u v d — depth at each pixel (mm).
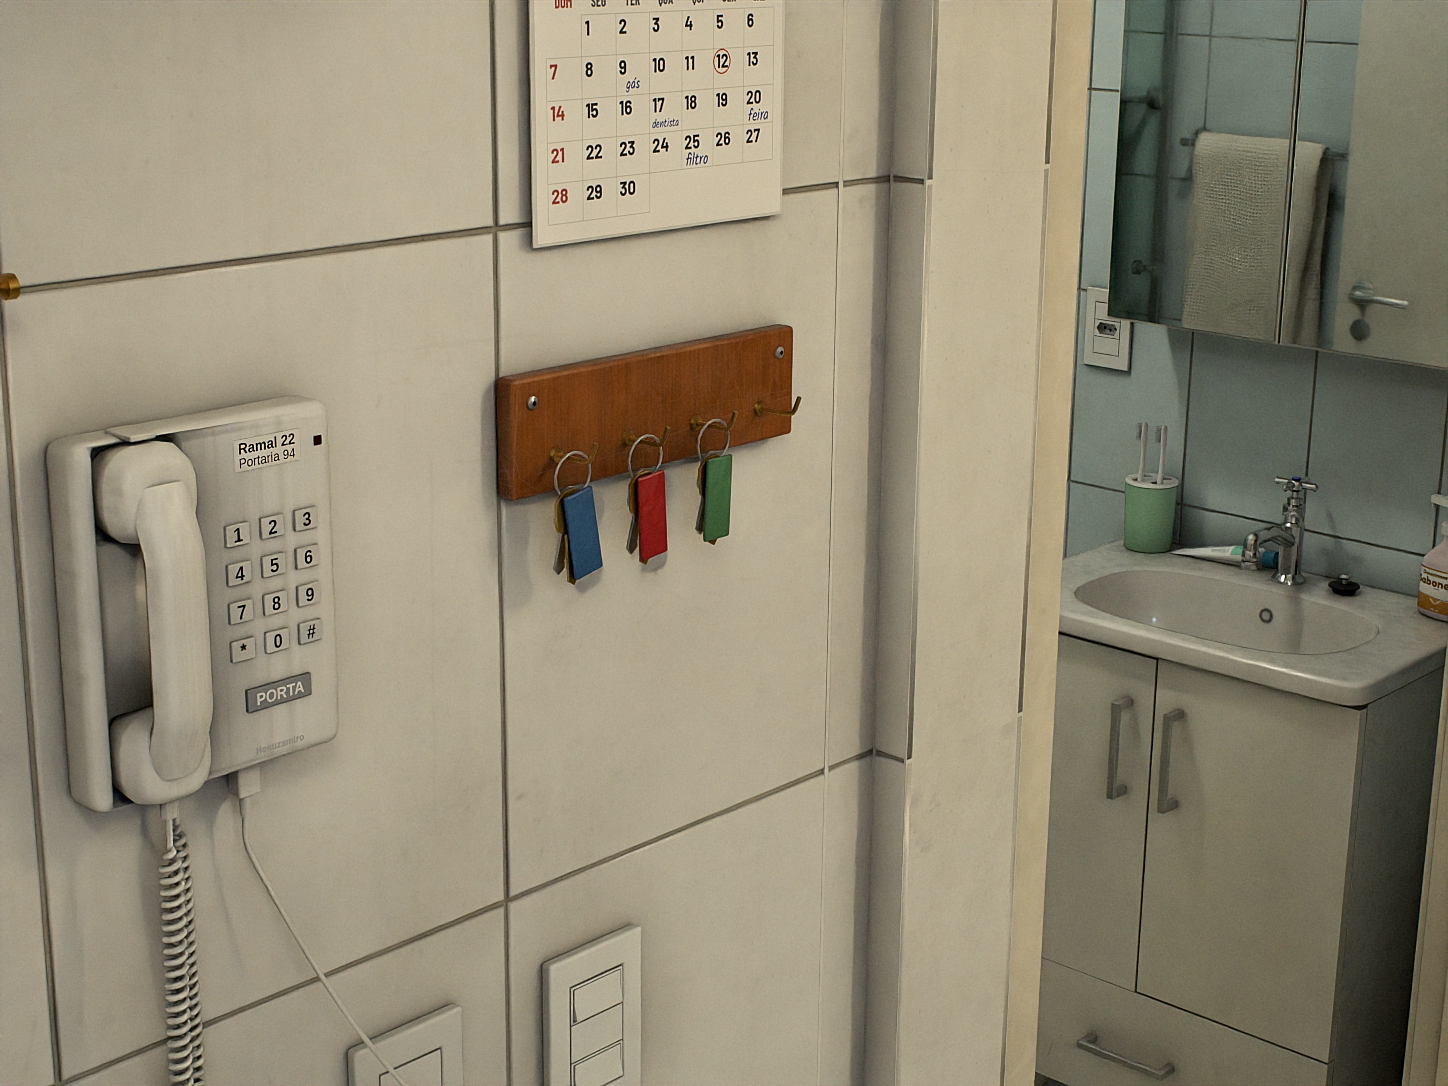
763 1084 1590
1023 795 1745
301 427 1143
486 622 1307
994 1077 1758
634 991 1452
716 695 1471
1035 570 1697
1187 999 3115
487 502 1289
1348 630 3147
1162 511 3381
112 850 1145
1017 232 1566
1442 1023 2757
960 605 1602
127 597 1086
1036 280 1594
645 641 1410
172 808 1115
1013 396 1600
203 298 1122
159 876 1169
